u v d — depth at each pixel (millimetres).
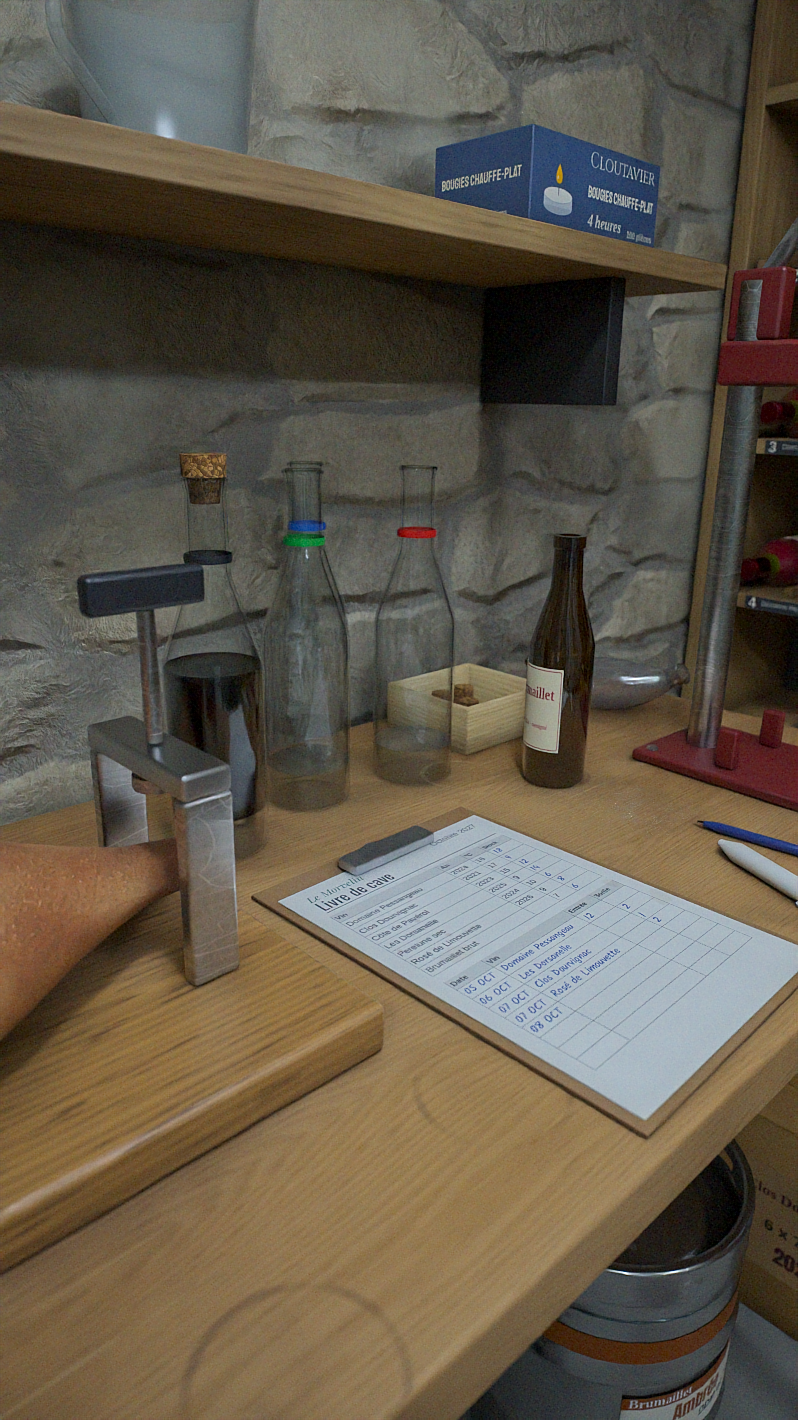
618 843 754
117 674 820
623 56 1078
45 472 735
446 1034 521
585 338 931
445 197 875
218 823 491
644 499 1323
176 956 537
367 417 944
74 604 777
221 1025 478
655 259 886
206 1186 416
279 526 901
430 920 628
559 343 954
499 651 1179
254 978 517
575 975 570
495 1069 494
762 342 804
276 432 874
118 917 482
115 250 731
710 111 1217
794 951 599
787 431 1379
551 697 829
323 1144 441
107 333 742
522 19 960
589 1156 437
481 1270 378
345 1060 484
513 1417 1035
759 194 1273
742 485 856
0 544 724
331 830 768
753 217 1276
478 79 939
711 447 1384
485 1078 487
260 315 833
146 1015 484
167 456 803
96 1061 450
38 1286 367
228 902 508
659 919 634
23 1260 378
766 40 1213
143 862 512
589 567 1270
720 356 834
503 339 1005
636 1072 487
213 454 643
